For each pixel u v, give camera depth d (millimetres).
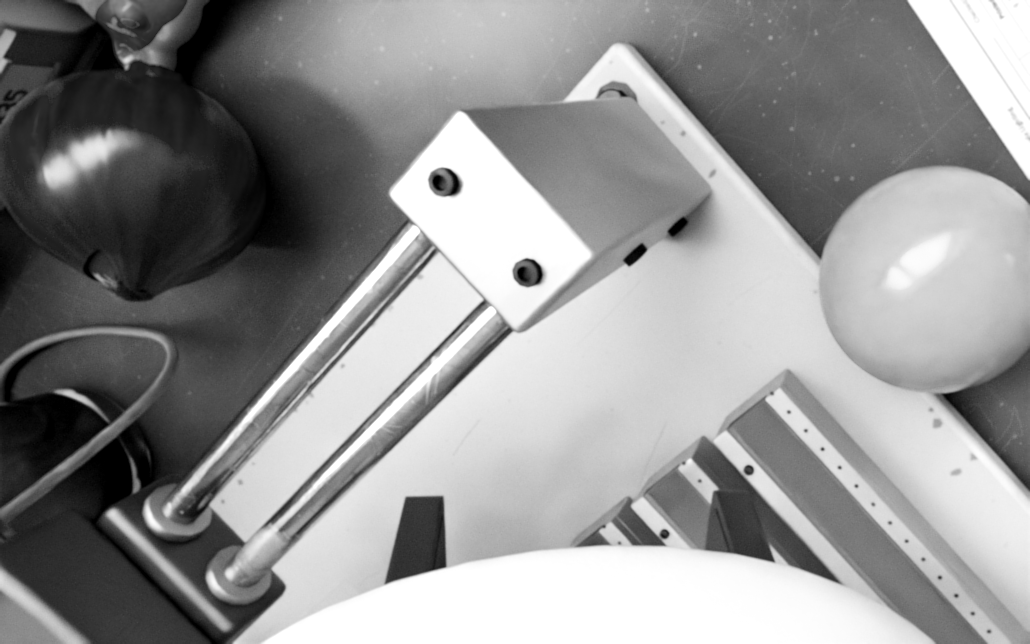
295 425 338
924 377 226
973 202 215
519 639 55
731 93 271
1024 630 285
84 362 375
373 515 343
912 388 235
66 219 260
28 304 372
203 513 234
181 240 274
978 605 267
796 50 262
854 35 257
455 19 286
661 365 291
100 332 362
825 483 272
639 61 265
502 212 165
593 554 66
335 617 62
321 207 321
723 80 271
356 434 204
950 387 230
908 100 259
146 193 262
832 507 269
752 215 267
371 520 344
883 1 252
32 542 209
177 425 373
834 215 275
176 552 226
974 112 255
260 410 207
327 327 195
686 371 289
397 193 170
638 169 220
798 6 259
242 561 224
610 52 263
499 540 331
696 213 271
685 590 61
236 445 213
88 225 261
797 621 61
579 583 61
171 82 280
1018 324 216
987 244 210
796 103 267
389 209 314
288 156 318
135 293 276
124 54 304
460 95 294
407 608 60
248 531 362
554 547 326
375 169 311
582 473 312
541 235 165
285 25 302
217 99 318
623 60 263
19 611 203
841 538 276
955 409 282
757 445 274
